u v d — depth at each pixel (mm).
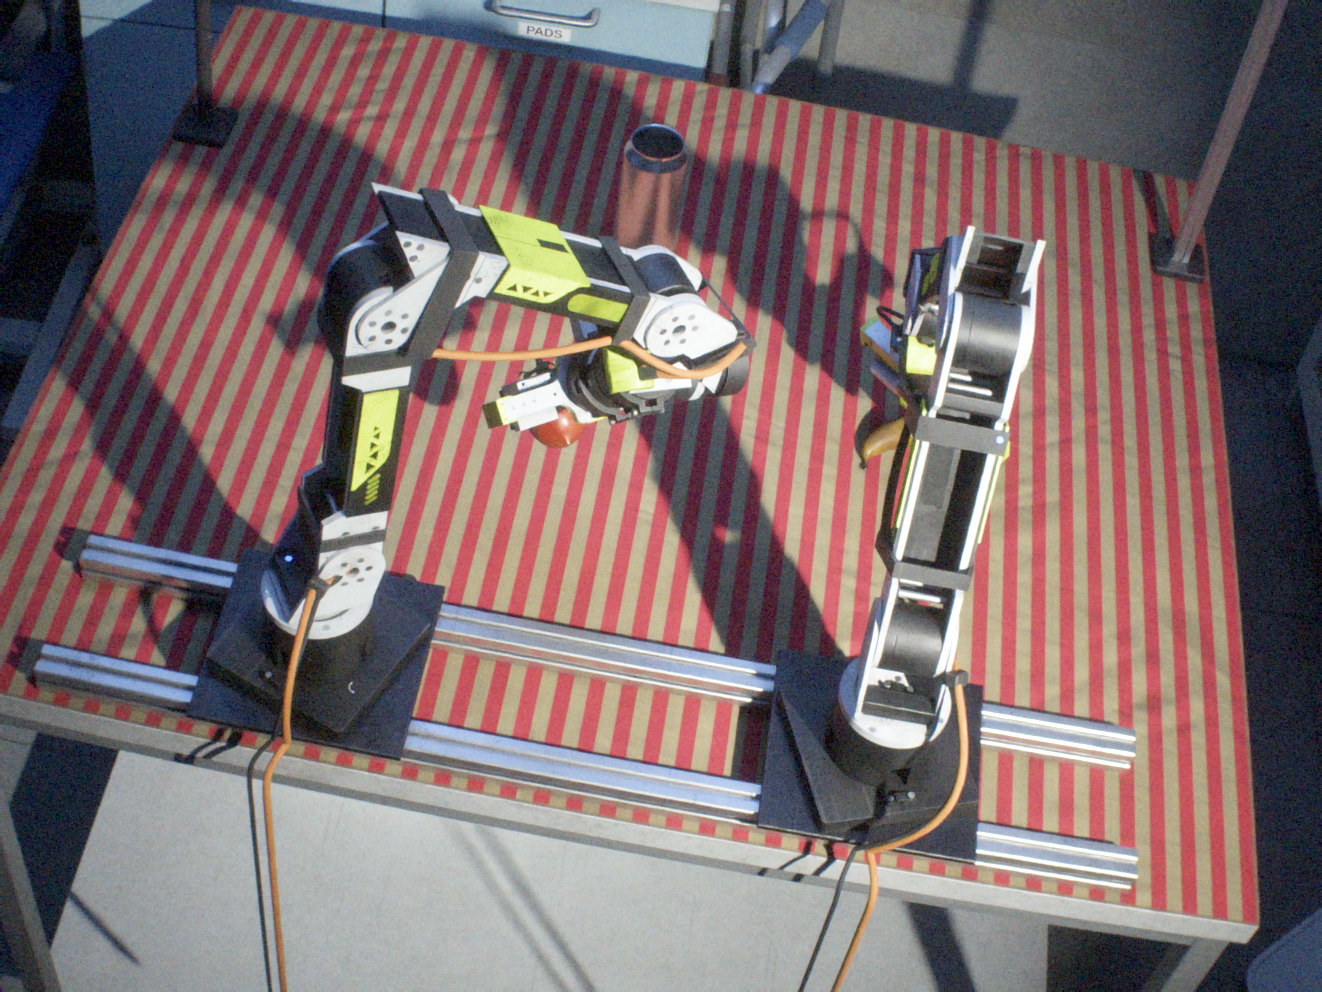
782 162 2242
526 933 2280
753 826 1626
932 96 3138
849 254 2147
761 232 2153
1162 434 2022
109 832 2290
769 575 1825
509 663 1719
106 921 2209
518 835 2369
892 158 2274
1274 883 2727
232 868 2282
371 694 1615
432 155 2172
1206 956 1691
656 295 1474
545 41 2529
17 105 2758
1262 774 2857
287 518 1796
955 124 3175
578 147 2213
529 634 1712
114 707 1631
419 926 2266
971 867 1631
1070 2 2977
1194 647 1831
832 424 1968
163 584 1710
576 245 1462
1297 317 3399
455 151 2181
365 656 1639
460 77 2275
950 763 1643
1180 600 1869
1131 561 1895
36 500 1769
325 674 1609
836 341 2050
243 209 2073
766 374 2003
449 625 1700
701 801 1612
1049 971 2589
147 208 2056
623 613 1773
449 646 1711
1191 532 1932
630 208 1999
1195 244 2226
